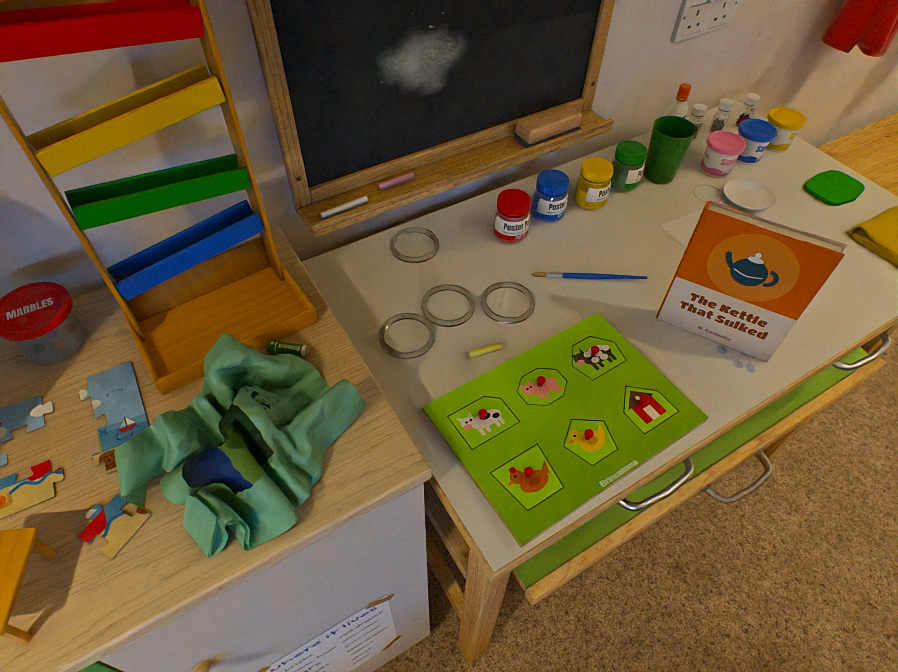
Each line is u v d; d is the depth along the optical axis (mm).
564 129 989
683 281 800
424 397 780
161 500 602
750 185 1068
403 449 643
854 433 1581
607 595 1311
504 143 986
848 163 1573
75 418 660
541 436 734
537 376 791
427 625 1129
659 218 1017
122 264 670
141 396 680
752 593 1319
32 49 470
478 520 676
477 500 691
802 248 685
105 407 667
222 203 819
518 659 1228
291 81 741
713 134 1072
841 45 1236
